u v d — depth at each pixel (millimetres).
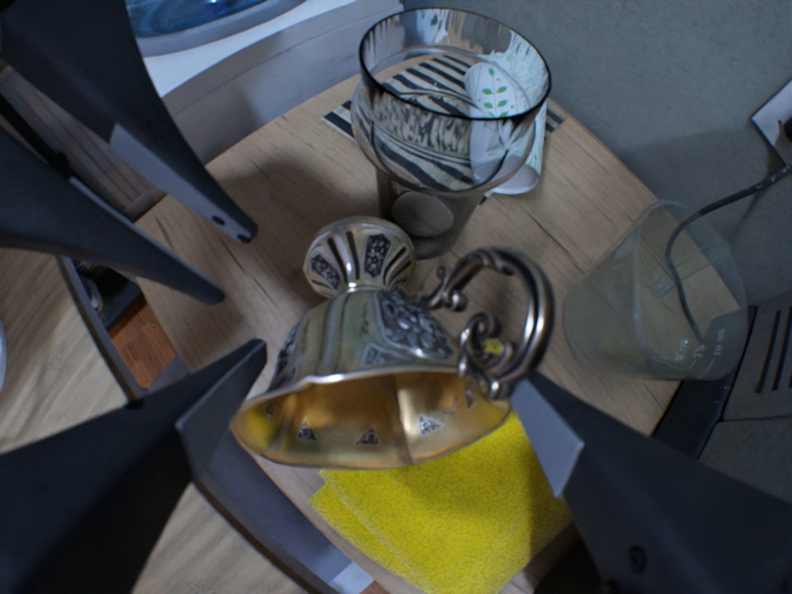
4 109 415
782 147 168
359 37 321
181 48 230
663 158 297
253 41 243
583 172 308
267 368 229
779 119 156
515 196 289
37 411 215
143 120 62
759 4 106
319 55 308
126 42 53
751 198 230
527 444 204
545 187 296
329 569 711
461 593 176
